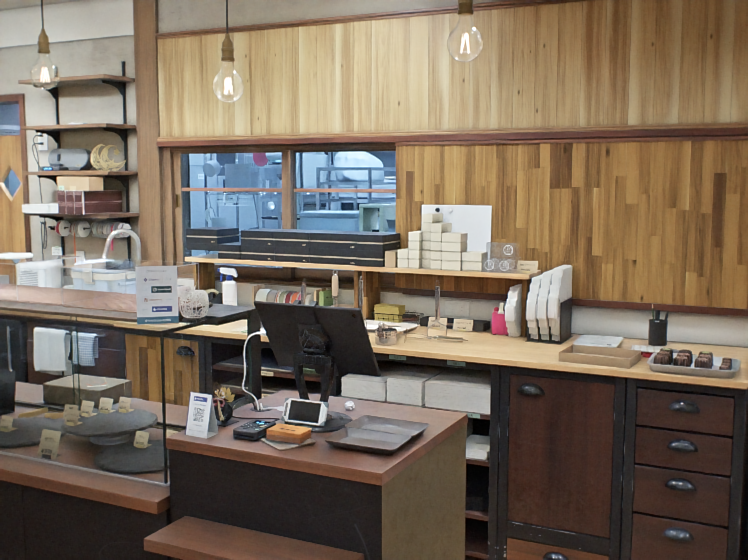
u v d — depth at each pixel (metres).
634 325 3.665
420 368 3.705
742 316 3.472
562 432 3.211
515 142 3.773
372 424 2.212
